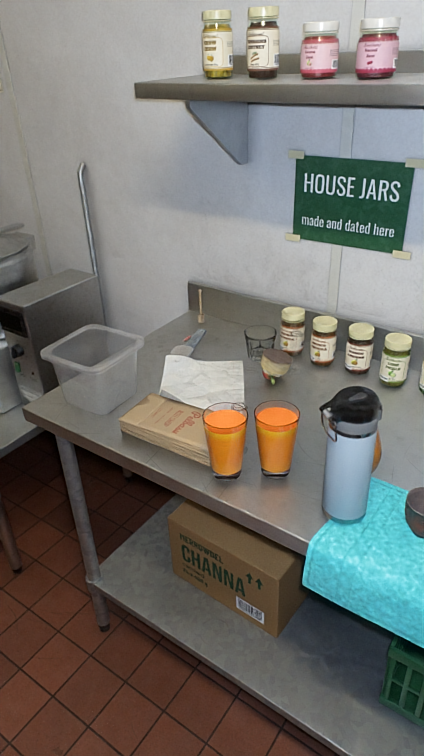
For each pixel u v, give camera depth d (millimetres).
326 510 1009
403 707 1340
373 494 1073
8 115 1959
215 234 1668
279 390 1408
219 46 1220
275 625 1510
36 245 2200
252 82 1128
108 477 2506
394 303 1436
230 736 1567
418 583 896
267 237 1567
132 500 2375
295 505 1060
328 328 1436
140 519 2278
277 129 1410
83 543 1628
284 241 1541
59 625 1880
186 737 1569
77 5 1593
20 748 1564
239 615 1602
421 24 1139
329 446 941
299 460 1172
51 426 1337
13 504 2381
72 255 2099
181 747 1548
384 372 1390
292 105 1361
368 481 962
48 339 1839
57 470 2560
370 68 1045
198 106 1271
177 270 1823
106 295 2089
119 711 1635
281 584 1433
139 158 1707
